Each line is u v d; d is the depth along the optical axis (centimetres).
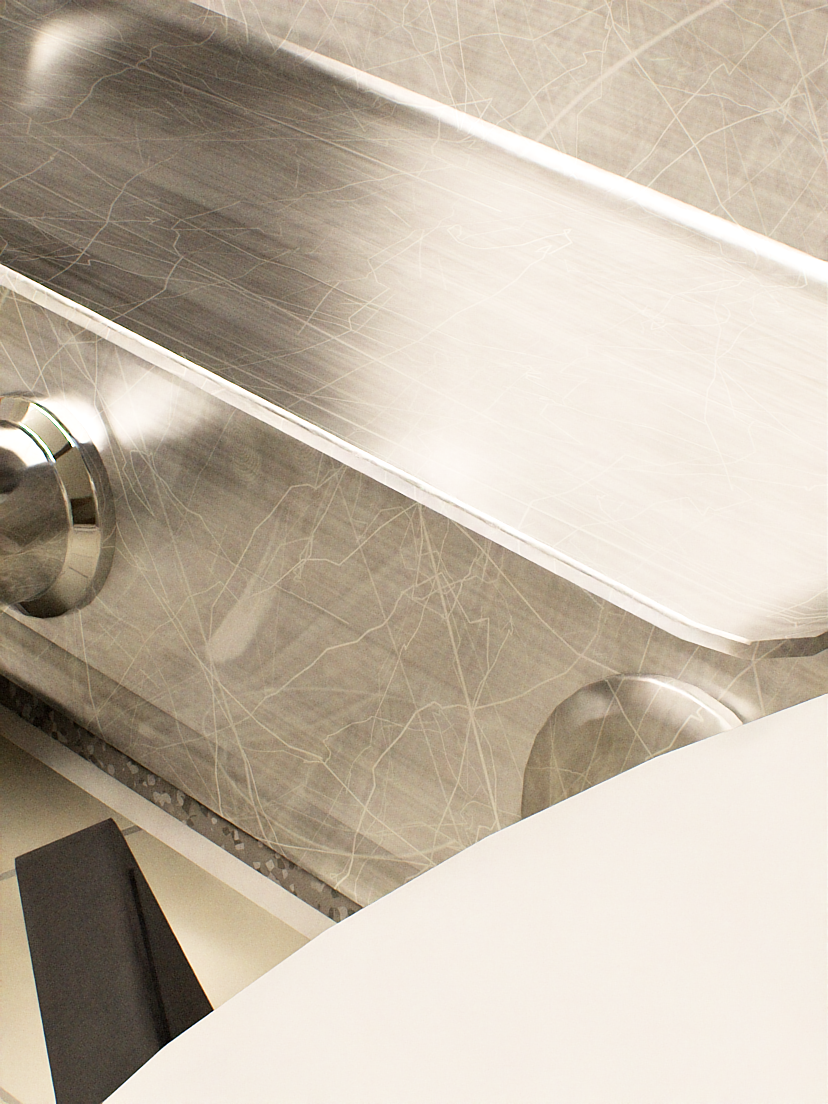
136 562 66.7
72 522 66.6
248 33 85.1
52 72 81.3
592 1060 7.2
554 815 8.3
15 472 65.9
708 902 7.5
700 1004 7.2
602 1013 7.3
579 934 7.6
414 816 62.2
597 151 77.3
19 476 65.9
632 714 56.5
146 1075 8.4
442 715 61.1
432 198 75.6
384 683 62.0
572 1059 7.2
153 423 65.4
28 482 66.0
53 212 71.8
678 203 75.8
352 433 62.3
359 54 82.4
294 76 83.3
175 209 72.9
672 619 56.6
